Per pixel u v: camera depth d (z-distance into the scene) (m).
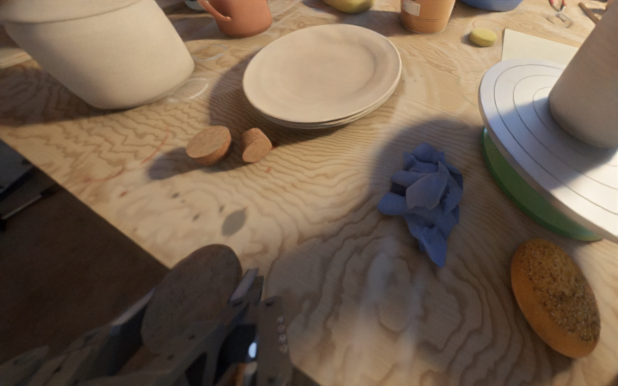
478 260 0.227
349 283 0.206
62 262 0.800
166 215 0.236
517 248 0.228
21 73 0.378
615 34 0.186
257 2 0.501
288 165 0.289
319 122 0.312
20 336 0.669
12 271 0.773
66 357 0.087
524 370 0.175
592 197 0.189
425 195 0.236
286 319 0.186
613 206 0.184
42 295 0.735
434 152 0.303
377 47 0.476
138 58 0.310
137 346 0.119
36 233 0.857
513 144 0.225
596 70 0.201
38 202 0.936
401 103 0.392
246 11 0.486
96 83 0.293
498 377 0.171
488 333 0.188
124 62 0.299
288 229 0.235
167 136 0.308
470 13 0.743
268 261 0.213
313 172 0.284
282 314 0.110
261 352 0.091
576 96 0.221
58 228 0.874
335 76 0.406
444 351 0.179
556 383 0.171
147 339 0.116
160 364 0.082
